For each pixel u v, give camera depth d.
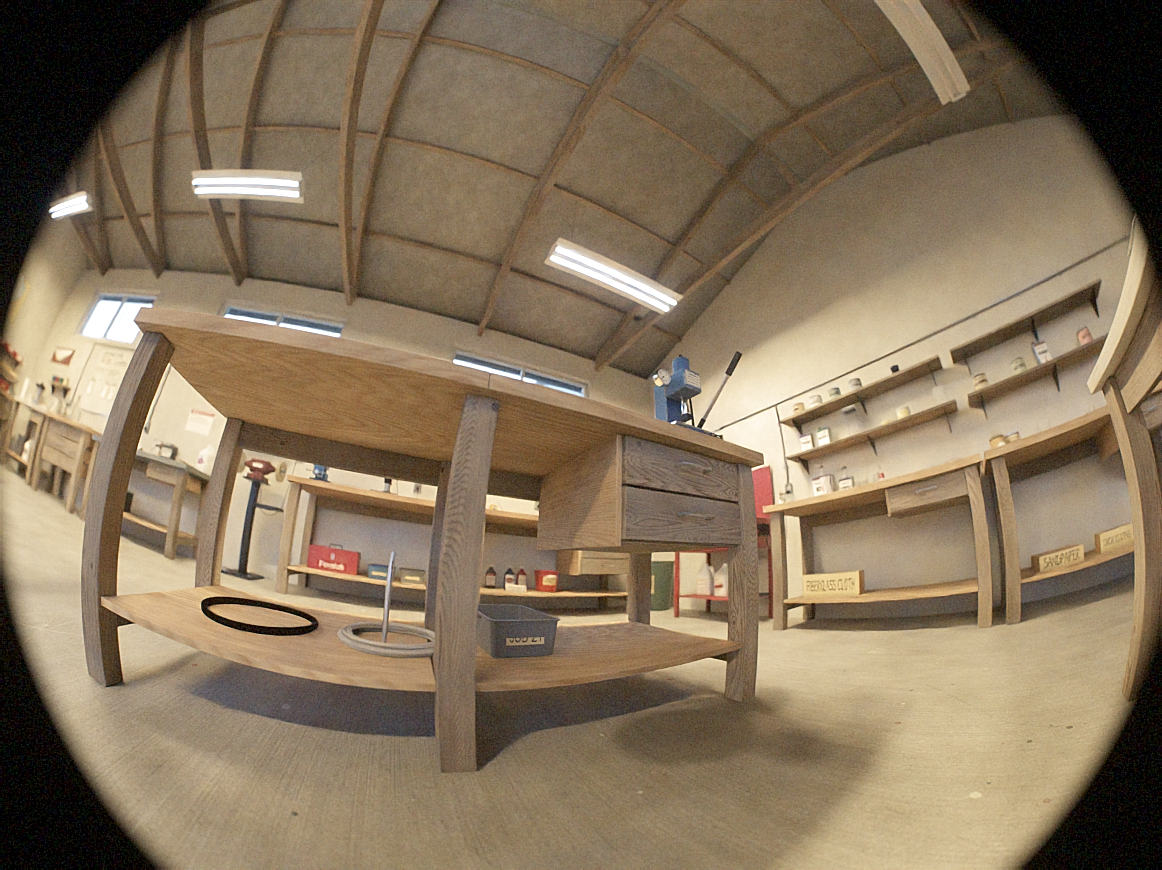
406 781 0.404
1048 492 0.781
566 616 2.865
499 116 1.966
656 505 0.921
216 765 0.182
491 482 1.334
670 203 2.869
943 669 0.636
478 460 0.703
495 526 3.230
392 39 1.036
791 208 1.914
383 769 0.419
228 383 0.613
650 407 4.822
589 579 3.660
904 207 1.640
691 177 2.620
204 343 0.435
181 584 0.948
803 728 0.618
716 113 2.014
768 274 3.144
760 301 3.232
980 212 0.999
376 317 3.196
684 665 1.370
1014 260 0.859
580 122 1.506
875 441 2.023
